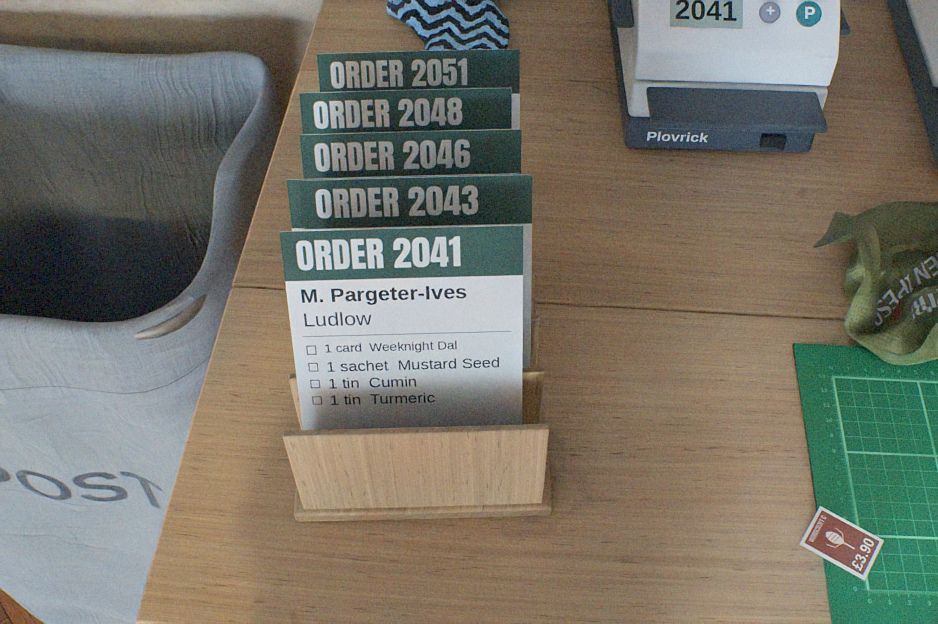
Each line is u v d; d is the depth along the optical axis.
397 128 0.502
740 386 0.560
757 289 0.606
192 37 0.987
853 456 0.526
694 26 0.614
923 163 0.681
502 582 0.485
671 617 0.473
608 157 0.681
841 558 0.487
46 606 1.190
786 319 0.591
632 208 0.649
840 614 0.470
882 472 0.520
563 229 0.637
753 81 0.635
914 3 0.730
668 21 0.616
